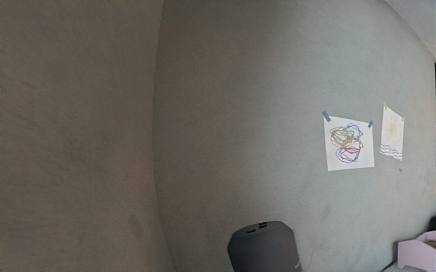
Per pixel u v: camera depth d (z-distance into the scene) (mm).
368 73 585
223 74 140
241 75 187
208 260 263
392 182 956
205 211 243
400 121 897
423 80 1028
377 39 526
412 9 476
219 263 294
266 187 393
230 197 303
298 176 478
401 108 877
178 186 157
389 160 890
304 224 536
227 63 130
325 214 608
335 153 582
